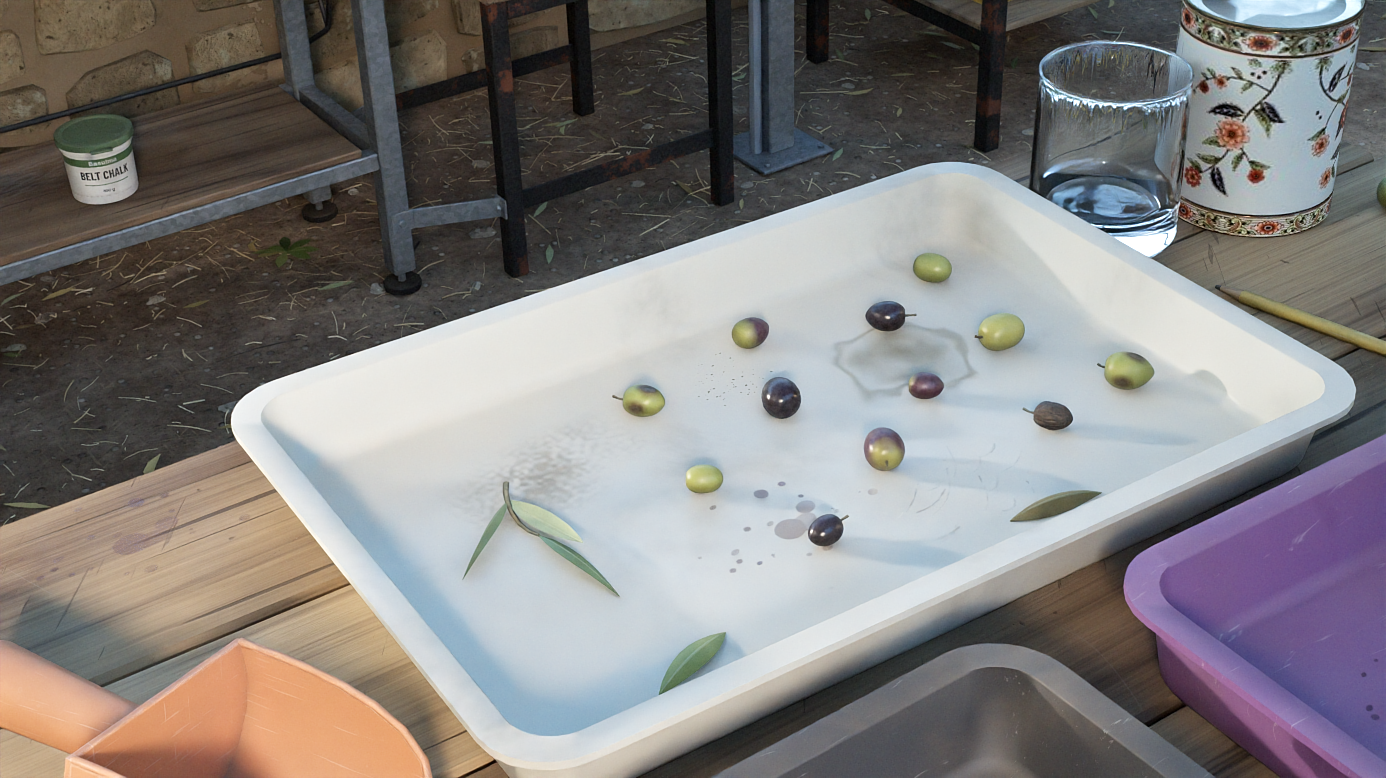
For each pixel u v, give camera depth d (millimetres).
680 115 3308
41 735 742
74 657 847
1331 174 1129
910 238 1116
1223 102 1095
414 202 3066
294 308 2800
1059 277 1065
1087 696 735
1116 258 1025
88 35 2971
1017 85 3371
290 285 2857
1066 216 1064
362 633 855
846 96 3353
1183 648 758
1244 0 1104
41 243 2482
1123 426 965
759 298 1071
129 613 871
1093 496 917
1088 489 922
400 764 741
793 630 842
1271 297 1074
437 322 2758
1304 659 817
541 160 3180
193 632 859
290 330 2749
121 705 738
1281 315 1052
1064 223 1057
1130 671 820
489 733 734
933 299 1074
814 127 3255
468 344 982
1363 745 774
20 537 921
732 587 868
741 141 3199
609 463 951
